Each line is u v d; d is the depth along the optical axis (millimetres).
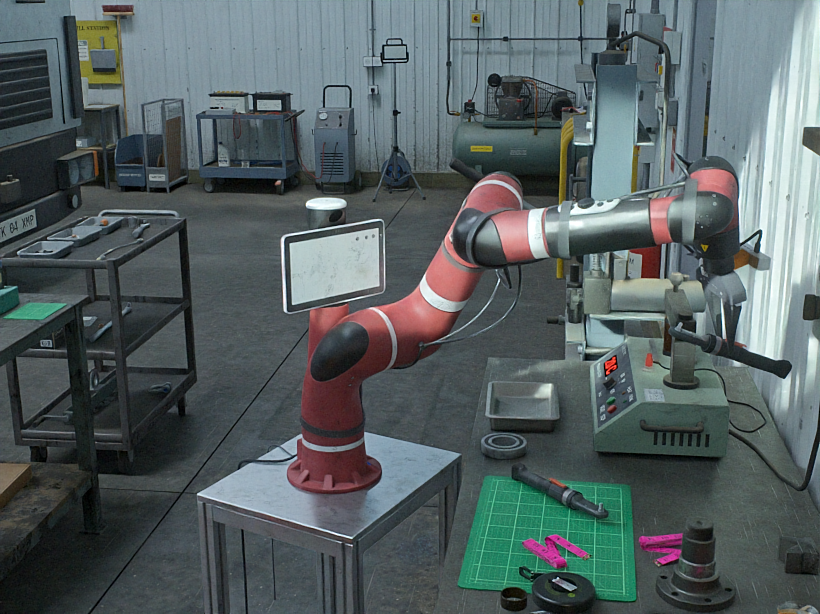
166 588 3480
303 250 2172
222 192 10534
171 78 10828
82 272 7503
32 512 3478
